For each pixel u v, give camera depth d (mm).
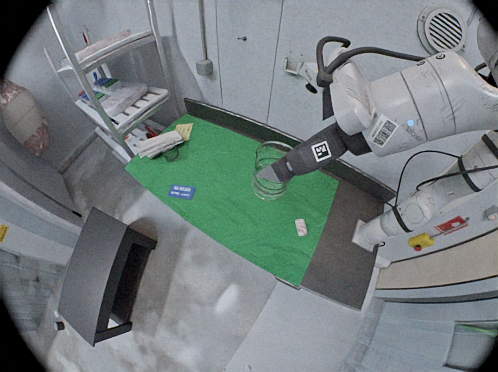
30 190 577
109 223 879
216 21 450
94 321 512
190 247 1341
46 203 754
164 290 1113
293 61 489
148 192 1570
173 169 684
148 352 778
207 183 662
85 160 1719
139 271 1097
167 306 1045
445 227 586
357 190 707
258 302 1158
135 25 532
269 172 200
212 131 825
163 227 1402
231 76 667
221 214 600
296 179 707
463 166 181
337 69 95
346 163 653
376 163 639
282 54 486
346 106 86
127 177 1639
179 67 736
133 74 952
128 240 926
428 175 498
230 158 737
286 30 401
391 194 615
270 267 517
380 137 111
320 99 566
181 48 618
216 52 582
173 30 531
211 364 828
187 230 1417
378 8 210
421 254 882
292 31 396
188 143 771
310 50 428
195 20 462
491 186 274
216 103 861
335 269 522
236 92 736
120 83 889
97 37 669
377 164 639
